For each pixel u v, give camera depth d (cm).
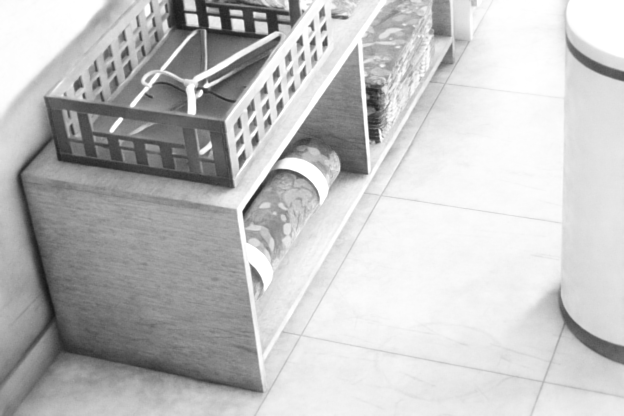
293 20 265.5
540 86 325.0
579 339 255.5
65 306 258.0
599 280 246.2
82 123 237.2
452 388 248.8
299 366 256.8
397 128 302.7
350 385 251.7
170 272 242.7
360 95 278.8
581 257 247.4
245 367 249.8
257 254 256.0
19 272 249.7
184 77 261.4
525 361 252.7
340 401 248.7
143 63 266.3
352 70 276.1
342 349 259.4
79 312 257.6
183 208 232.8
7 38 235.4
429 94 326.5
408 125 316.9
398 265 277.5
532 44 340.3
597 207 237.9
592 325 253.2
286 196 269.1
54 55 249.9
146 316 251.5
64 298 256.8
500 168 300.6
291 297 260.8
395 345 259.0
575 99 231.8
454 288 270.5
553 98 320.5
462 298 267.9
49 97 236.4
